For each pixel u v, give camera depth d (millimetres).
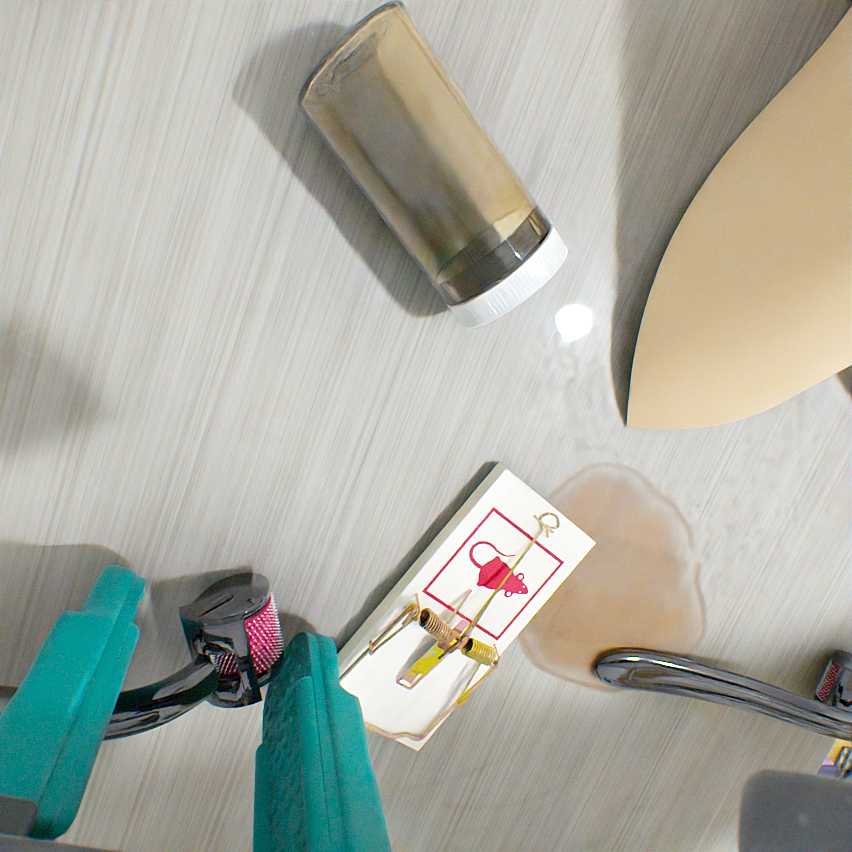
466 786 208
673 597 209
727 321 147
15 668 151
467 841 216
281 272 142
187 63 125
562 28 144
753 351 147
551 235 127
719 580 214
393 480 166
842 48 149
